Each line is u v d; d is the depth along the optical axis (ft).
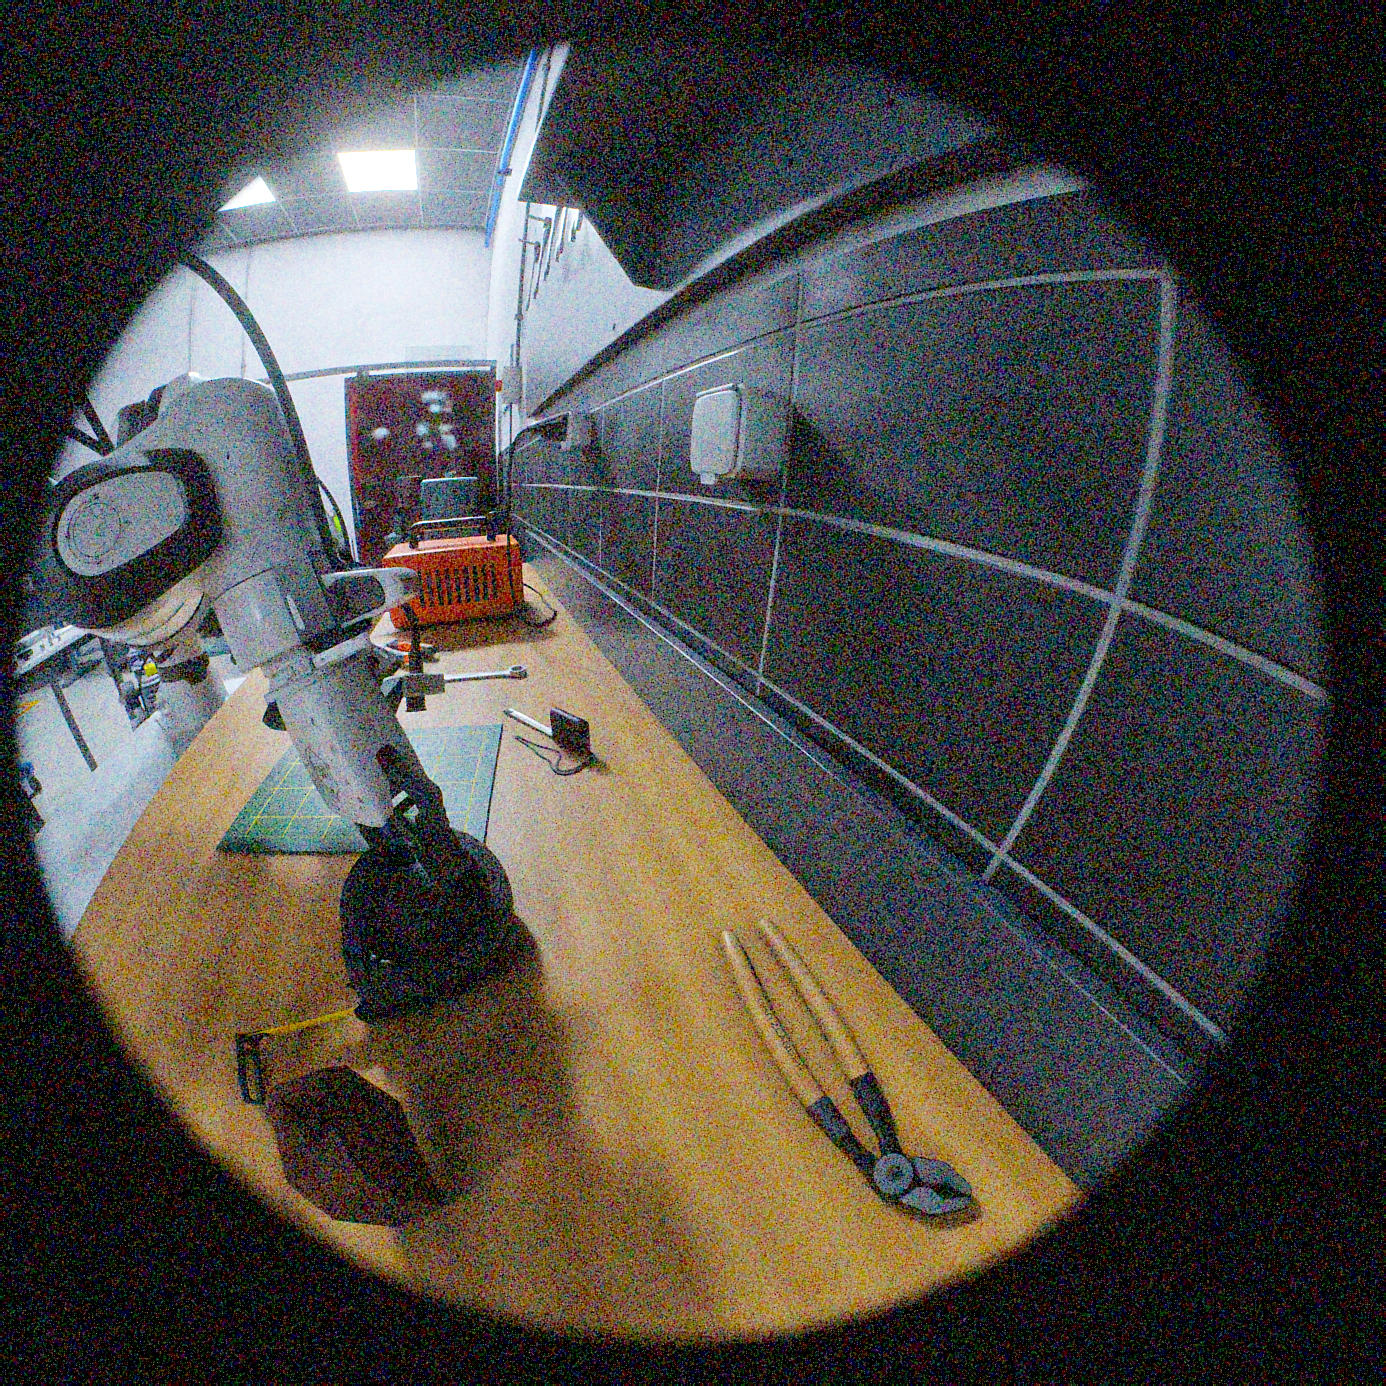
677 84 0.564
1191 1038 0.297
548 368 3.005
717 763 1.507
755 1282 0.335
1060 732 0.558
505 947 0.891
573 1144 0.552
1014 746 0.638
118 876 0.738
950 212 0.464
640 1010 0.821
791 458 1.020
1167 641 0.390
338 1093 0.369
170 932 0.679
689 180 0.947
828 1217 0.428
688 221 1.021
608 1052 0.728
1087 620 0.496
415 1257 0.306
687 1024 0.796
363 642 1.105
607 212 1.081
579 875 1.158
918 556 0.762
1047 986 0.513
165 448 0.404
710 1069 0.706
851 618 0.953
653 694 1.948
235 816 1.118
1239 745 0.304
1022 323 0.446
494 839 1.245
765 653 1.274
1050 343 0.421
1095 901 0.497
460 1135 0.529
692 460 1.158
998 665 0.650
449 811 1.314
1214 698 0.335
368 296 8.556
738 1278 0.343
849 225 0.659
